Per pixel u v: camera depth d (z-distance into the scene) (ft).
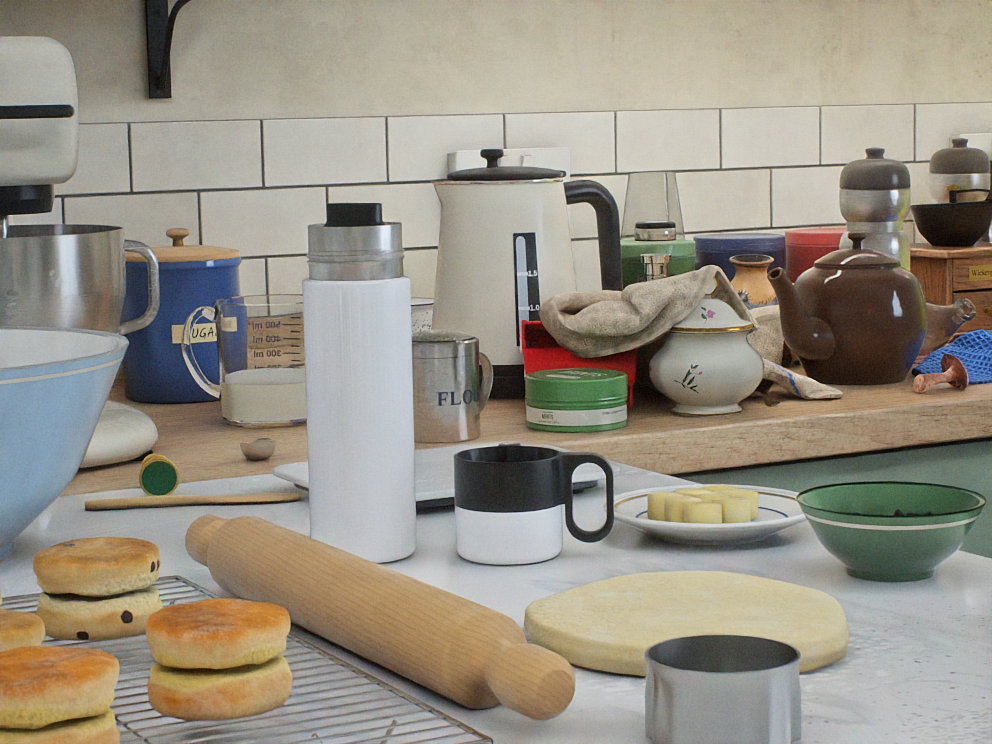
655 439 6.088
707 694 3.055
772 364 6.687
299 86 7.656
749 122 8.546
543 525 4.365
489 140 8.000
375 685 3.300
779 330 7.065
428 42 7.879
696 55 8.439
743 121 8.532
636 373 6.838
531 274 6.841
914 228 9.008
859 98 8.838
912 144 8.949
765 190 8.619
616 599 3.755
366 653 3.551
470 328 6.864
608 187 8.268
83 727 2.845
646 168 8.342
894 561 4.092
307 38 7.651
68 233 6.044
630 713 3.293
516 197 6.829
